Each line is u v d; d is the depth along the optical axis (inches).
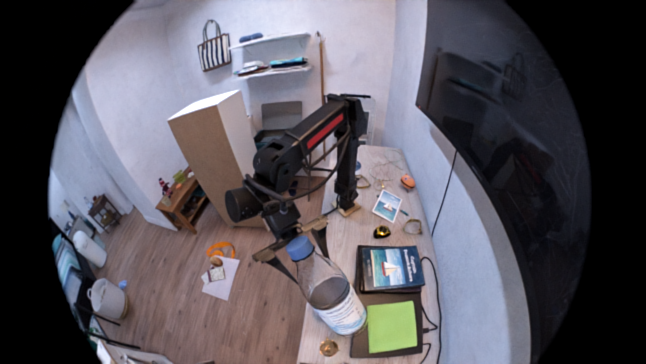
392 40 37.55
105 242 55.74
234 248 60.44
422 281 16.30
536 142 4.22
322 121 12.86
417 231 24.74
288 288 50.51
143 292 42.32
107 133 24.88
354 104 13.83
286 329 41.46
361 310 11.87
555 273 2.32
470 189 15.82
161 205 52.77
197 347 33.51
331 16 34.42
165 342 31.14
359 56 44.25
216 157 39.42
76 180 32.37
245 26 36.85
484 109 8.65
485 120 8.84
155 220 64.05
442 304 16.59
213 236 64.04
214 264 52.66
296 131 12.67
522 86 4.03
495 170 8.44
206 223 68.70
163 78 42.20
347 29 37.46
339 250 23.55
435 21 10.69
